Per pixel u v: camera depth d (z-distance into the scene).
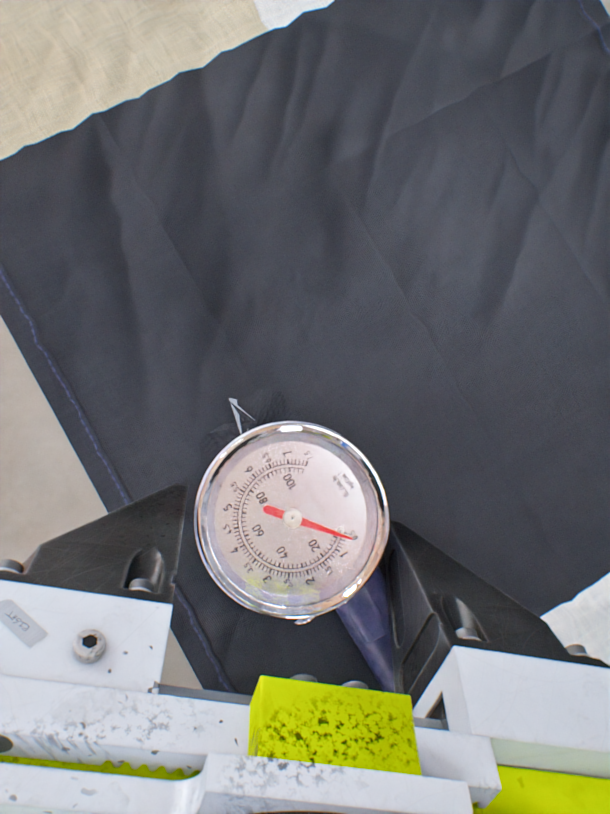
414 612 0.182
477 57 0.246
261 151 0.237
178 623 0.217
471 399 0.232
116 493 0.220
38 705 0.122
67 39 0.236
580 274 0.240
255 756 0.116
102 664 0.132
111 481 0.220
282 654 0.218
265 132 0.238
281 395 0.223
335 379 0.229
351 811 0.112
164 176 0.233
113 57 0.236
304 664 0.218
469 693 0.146
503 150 0.243
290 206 0.235
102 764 0.126
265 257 0.232
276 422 0.222
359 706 0.125
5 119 0.231
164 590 0.153
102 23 0.237
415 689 0.172
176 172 0.233
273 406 0.221
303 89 0.240
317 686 0.126
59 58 0.235
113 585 0.150
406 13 0.247
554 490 0.231
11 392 0.223
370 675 0.219
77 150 0.232
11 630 0.133
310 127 0.238
